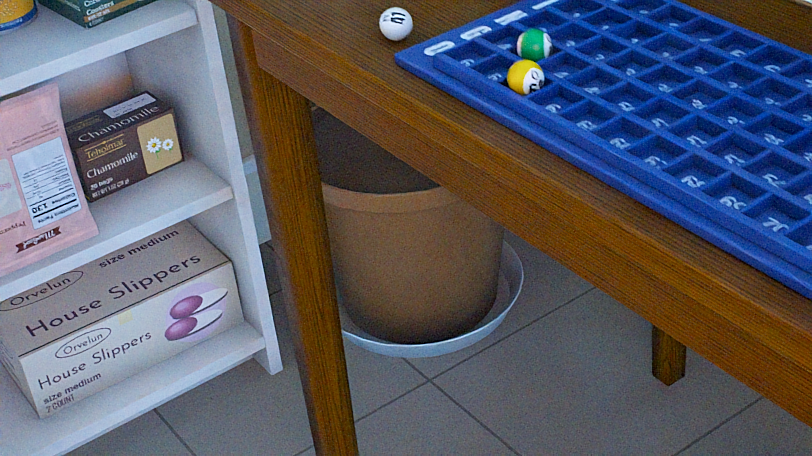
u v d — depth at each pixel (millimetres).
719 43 790
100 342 1601
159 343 1656
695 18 812
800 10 843
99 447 1649
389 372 1715
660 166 676
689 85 746
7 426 1595
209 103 1515
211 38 1455
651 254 654
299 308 1209
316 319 1219
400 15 848
